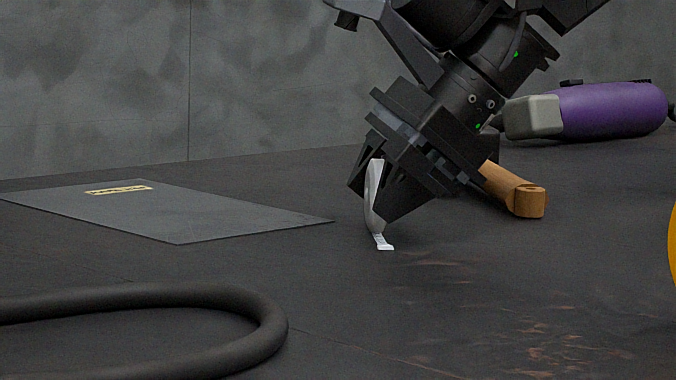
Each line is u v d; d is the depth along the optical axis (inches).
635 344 31.89
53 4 50.67
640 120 66.65
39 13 50.32
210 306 33.67
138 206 45.80
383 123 42.29
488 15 41.74
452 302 35.07
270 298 32.44
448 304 34.86
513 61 41.97
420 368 29.52
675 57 78.80
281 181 51.78
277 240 41.59
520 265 39.43
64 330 31.42
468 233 43.57
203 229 42.55
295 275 37.33
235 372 28.61
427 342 31.47
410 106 42.05
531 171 56.12
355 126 62.07
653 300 35.98
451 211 47.08
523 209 46.04
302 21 59.08
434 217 45.94
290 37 58.74
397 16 44.35
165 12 54.14
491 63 41.88
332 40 60.42
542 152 61.47
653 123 67.49
